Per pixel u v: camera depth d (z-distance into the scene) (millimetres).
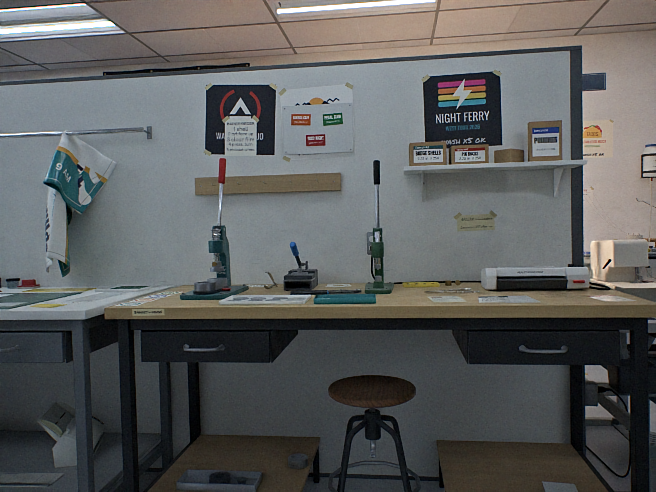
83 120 2616
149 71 5222
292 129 2484
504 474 2087
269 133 2506
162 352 1902
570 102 2340
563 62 2336
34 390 2701
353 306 1778
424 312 1750
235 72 2515
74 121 2622
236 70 2514
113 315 1883
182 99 2552
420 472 2478
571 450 2290
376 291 2062
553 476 2062
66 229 2478
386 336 2474
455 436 2452
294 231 2509
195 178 2534
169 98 2559
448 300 1849
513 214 2385
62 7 4086
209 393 2589
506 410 2420
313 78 2472
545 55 2344
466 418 2443
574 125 2340
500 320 1758
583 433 2383
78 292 2353
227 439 2498
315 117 2469
